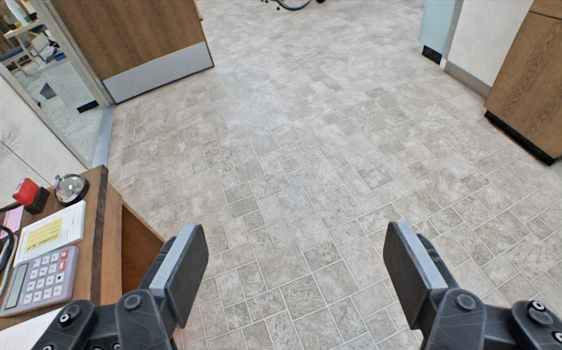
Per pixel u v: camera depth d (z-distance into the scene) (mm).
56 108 2593
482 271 954
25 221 518
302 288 1053
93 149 1930
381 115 1649
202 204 1414
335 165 1444
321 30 2648
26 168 1006
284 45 2526
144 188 1562
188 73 2377
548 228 998
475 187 1206
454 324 58
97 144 1955
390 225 102
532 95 1109
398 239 94
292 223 1257
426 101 1676
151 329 63
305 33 2650
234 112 1911
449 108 1600
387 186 1302
